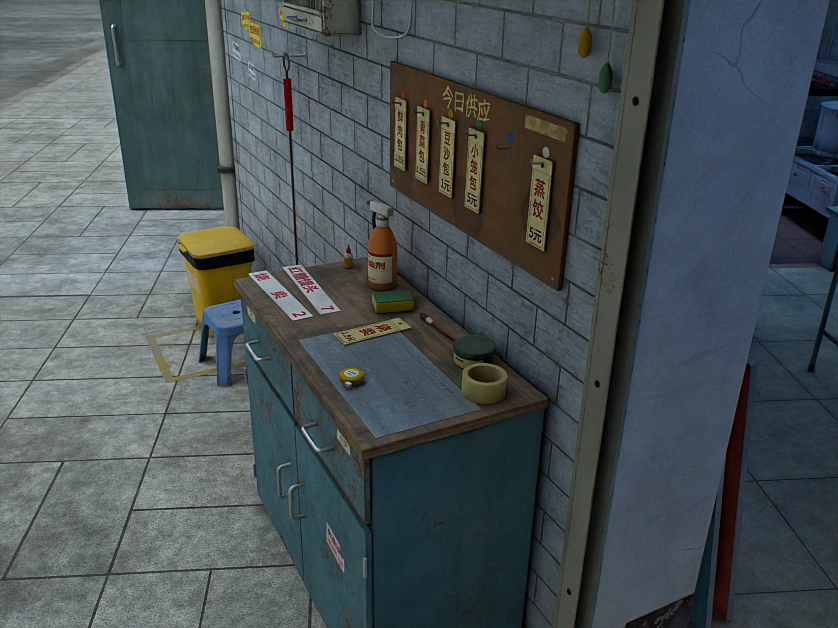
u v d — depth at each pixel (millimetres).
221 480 2704
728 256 1483
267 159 3337
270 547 2419
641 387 1519
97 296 4002
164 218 5069
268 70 3100
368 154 2383
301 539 2148
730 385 1649
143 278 4214
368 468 1570
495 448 1708
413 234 2207
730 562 2077
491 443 1696
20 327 3684
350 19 2240
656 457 1632
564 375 1677
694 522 1797
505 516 1813
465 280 1988
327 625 2062
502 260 1813
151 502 2595
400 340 1928
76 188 5601
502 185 1731
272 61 3035
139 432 2948
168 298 3998
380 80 2213
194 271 3500
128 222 4988
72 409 3077
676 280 1443
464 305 2017
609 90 1391
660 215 1358
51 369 3347
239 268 3526
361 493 1609
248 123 3495
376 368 1804
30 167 6044
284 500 2237
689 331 1518
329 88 2564
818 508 2632
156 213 5152
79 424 2987
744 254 1501
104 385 3240
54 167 6056
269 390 2153
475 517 1767
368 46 2242
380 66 2196
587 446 1556
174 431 2958
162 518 2527
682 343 1523
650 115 1300
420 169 2048
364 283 2233
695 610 2122
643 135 1261
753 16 1275
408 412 1644
